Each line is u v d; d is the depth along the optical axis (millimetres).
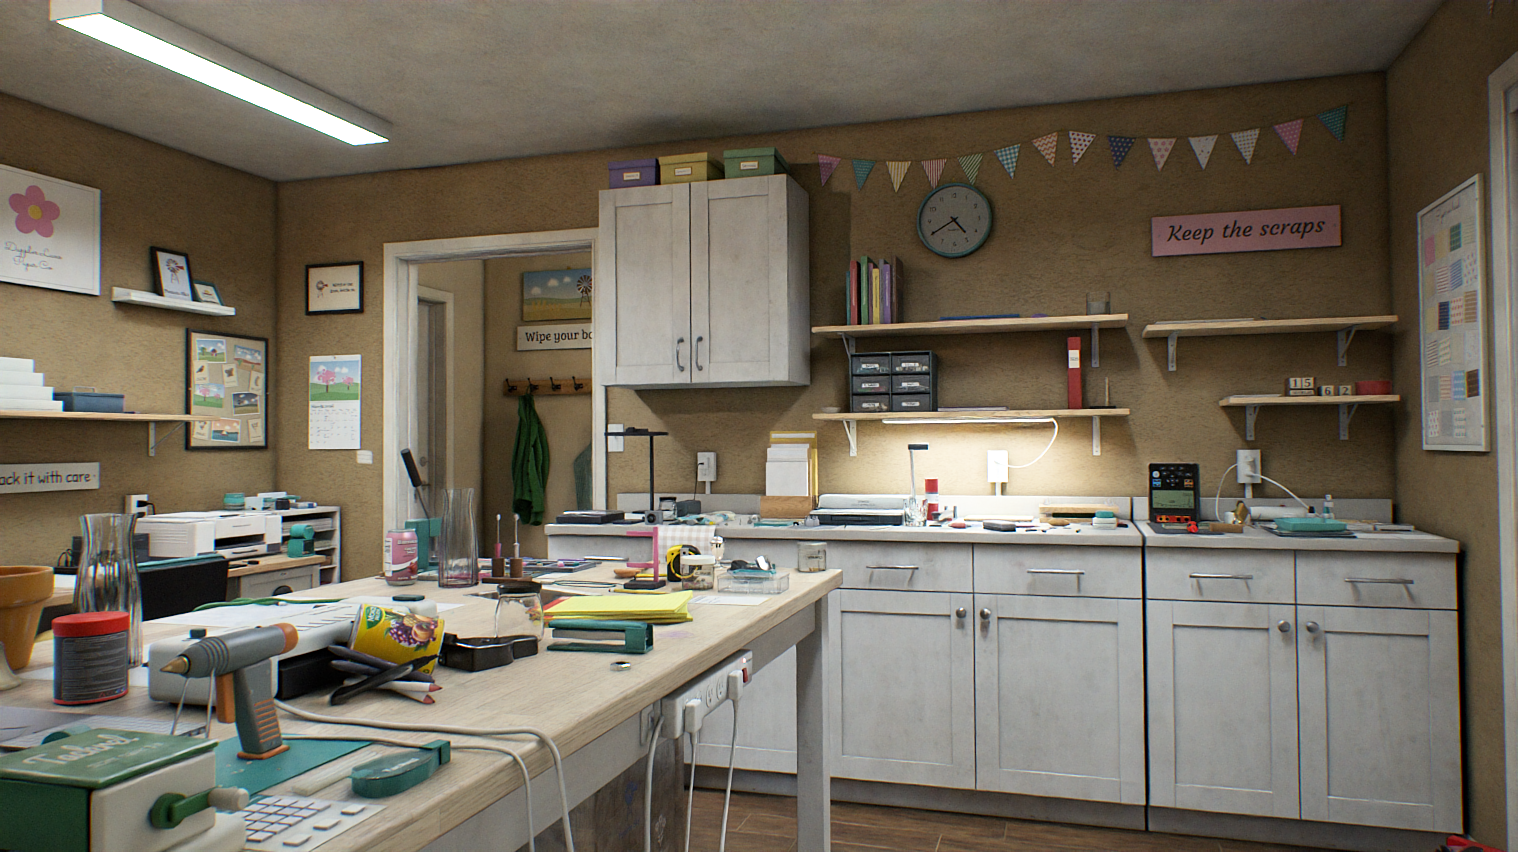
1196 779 2973
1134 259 3627
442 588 2067
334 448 4601
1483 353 2609
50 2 2779
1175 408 3576
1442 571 2795
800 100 3660
